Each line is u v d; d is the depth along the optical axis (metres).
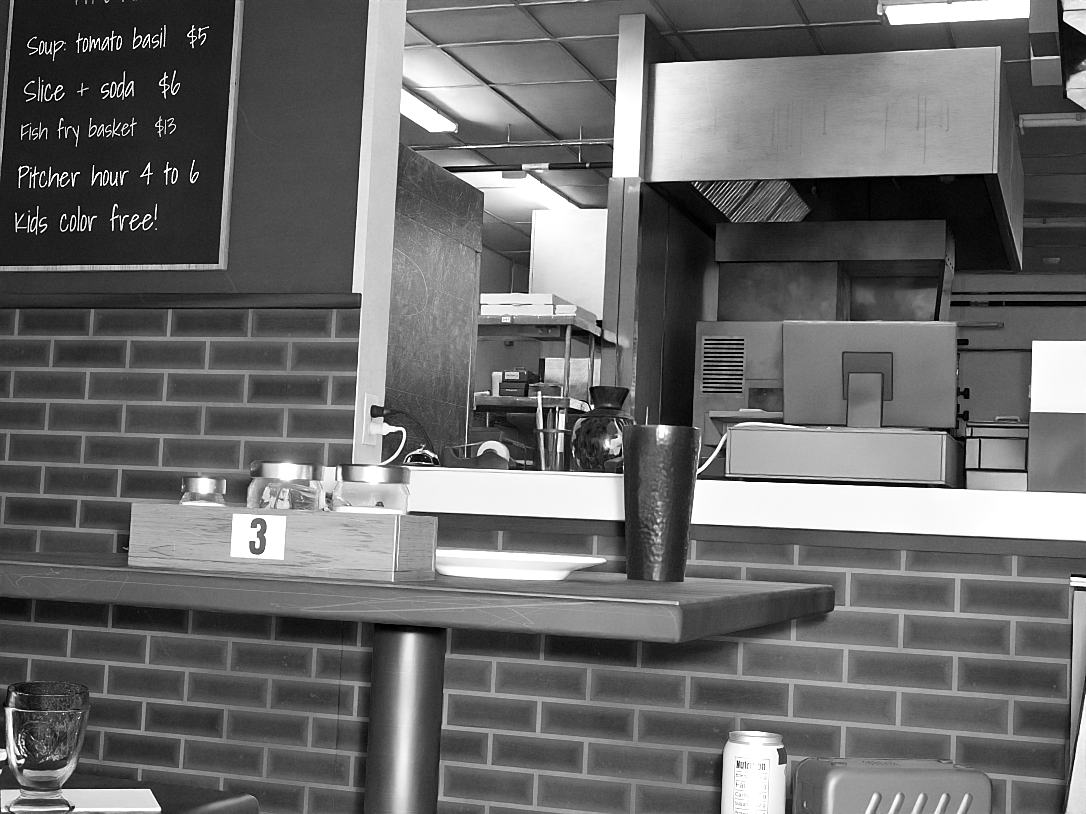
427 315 4.110
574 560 1.518
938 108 6.980
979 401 13.669
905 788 1.426
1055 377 2.997
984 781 1.446
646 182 7.380
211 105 3.763
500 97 8.851
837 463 3.036
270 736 3.578
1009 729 3.086
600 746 3.338
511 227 12.631
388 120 3.714
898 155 7.017
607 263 7.277
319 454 3.601
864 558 3.201
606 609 1.223
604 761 3.332
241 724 3.603
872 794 1.418
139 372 3.768
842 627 3.203
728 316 8.189
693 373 8.350
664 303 7.758
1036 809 3.057
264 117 3.739
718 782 3.254
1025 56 7.696
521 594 1.249
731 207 8.457
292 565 1.360
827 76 7.148
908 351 3.255
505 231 12.851
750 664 3.254
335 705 3.535
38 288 3.895
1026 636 3.091
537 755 3.379
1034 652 3.084
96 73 3.873
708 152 7.291
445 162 10.522
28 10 3.953
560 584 1.461
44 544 3.809
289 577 1.315
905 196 9.414
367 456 3.643
